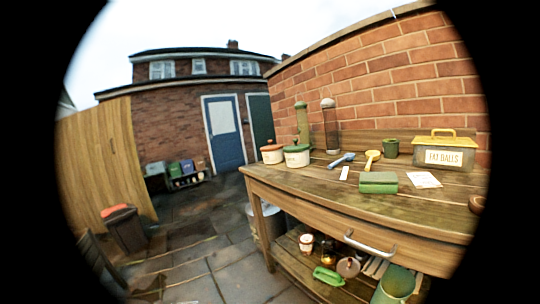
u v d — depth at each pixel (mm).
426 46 329
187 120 3268
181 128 3195
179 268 868
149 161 2769
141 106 2580
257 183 656
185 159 3284
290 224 1412
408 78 450
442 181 220
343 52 674
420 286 274
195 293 657
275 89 1240
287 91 1124
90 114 957
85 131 931
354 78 676
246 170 673
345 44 647
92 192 992
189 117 3294
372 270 478
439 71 321
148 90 2635
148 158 2753
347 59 671
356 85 677
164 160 2985
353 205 266
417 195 220
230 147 3963
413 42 369
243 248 1143
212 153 3680
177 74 5538
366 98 652
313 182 424
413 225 158
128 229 964
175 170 2819
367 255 557
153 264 851
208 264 954
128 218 994
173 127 3081
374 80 589
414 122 477
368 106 654
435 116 389
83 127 908
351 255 624
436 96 366
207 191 2631
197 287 711
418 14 289
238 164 4113
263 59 7849
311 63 872
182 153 3237
